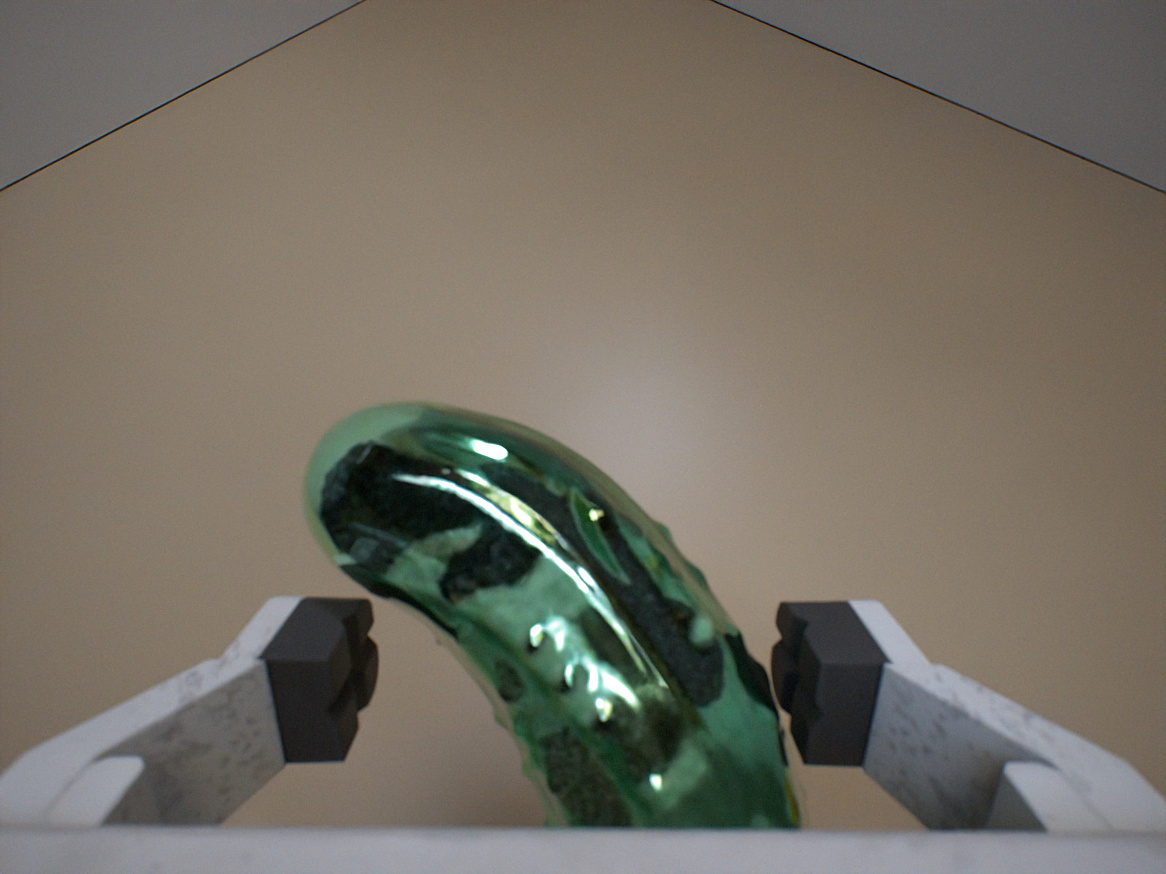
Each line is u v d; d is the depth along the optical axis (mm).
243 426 368
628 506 92
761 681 89
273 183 472
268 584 321
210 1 507
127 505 347
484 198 453
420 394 373
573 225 436
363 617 95
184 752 73
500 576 80
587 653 78
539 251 425
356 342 395
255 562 327
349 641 92
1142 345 366
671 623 81
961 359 367
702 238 424
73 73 473
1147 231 408
